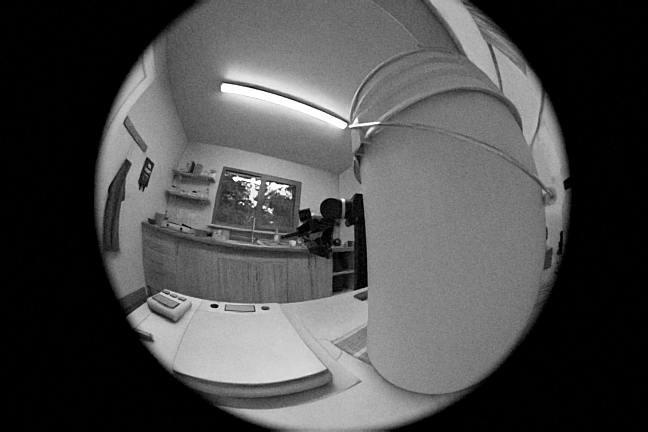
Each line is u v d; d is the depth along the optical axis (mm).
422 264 77
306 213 477
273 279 1345
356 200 659
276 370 58
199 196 1384
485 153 53
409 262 86
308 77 981
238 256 1214
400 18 218
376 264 125
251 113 1318
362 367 84
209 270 985
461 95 63
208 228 1478
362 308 264
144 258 463
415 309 70
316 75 964
